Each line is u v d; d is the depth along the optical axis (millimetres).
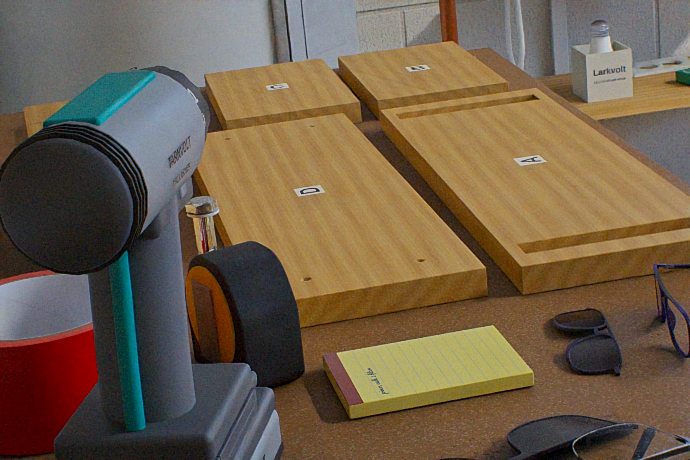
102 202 581
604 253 931
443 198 1114
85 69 1730
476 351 835
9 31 1776
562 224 988
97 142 581
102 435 658
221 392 688
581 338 844
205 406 675
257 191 1124
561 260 927
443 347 844
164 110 645
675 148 2471
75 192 581
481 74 1403
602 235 971
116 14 1699
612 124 2439
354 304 917
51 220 587
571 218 997
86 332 776
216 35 1719
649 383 795
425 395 793
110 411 671
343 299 915
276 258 832
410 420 782
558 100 1362
